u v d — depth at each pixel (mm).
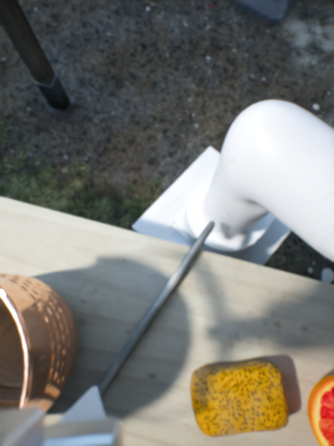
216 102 1228
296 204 195
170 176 1130
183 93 1232
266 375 234
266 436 250
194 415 252
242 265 288
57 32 1285
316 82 1278
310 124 187
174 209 464
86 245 286
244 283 284
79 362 259
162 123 1190
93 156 1137
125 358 255
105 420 79
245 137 199
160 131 1180
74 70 1237
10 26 810
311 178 183
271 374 234
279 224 465
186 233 441
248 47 1311
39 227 289
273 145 188
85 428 75
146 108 1205
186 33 1316
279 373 237
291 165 186
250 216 277
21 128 1155
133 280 280
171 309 274
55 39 1275
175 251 289
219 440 248
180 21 1333
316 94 1261
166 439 246
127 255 286
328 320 278
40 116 1173
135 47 1283
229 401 226
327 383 229
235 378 233
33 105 1184
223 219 315
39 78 1011
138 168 1133
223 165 231
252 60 1293
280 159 188
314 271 1058
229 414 224
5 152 1125
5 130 1149
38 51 924
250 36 1328
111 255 285
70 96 1198
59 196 1088
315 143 183
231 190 242
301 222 202
